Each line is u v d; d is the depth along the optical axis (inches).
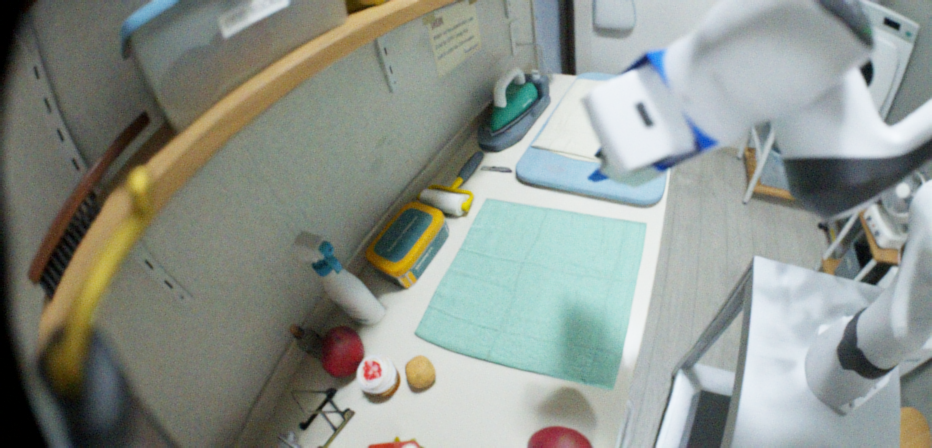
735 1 6.20
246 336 12.84
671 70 8.34
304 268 17.75
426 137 29.06
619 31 74.32
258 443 11.45
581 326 19.59
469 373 17.50
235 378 11.45
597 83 41.12
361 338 18.69
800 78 5.78
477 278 22.32
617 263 22.90
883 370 11.49
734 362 46.27
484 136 33.75
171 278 7.90
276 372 14.47
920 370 25.03
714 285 57.54
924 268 9.52
